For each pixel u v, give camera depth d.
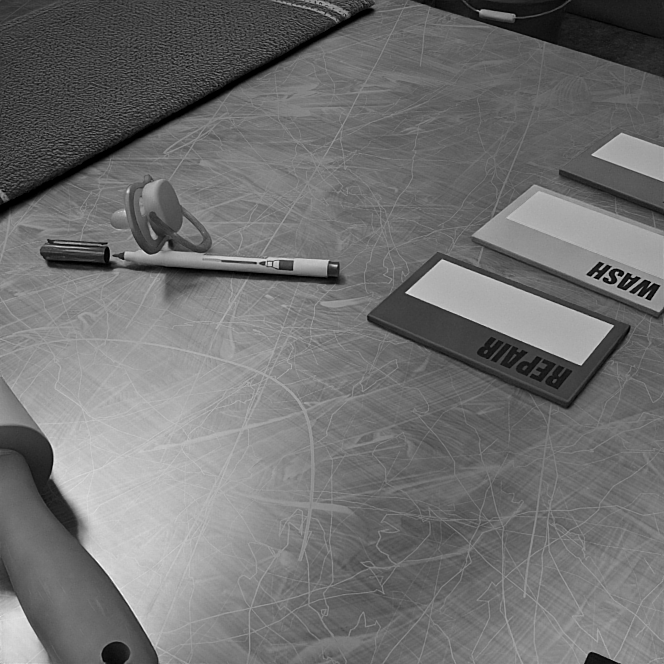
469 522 0.389
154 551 0.386
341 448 0.423
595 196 0.562
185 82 0.676
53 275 0.528
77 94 0.669
